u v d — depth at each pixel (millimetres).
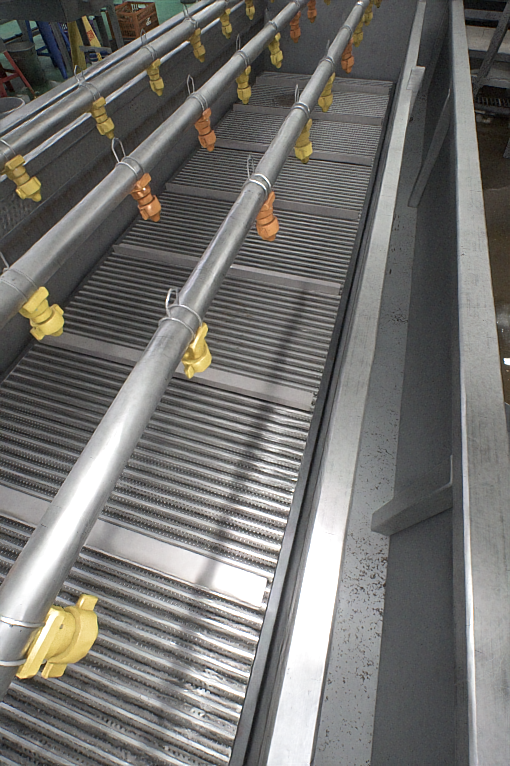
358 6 944
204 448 763
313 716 278
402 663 503
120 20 4042
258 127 1680
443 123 1118
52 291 988
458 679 295
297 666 296
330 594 324
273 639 631
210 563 635
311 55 2060
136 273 1094
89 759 504
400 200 1388
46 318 388
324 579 331
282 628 477
